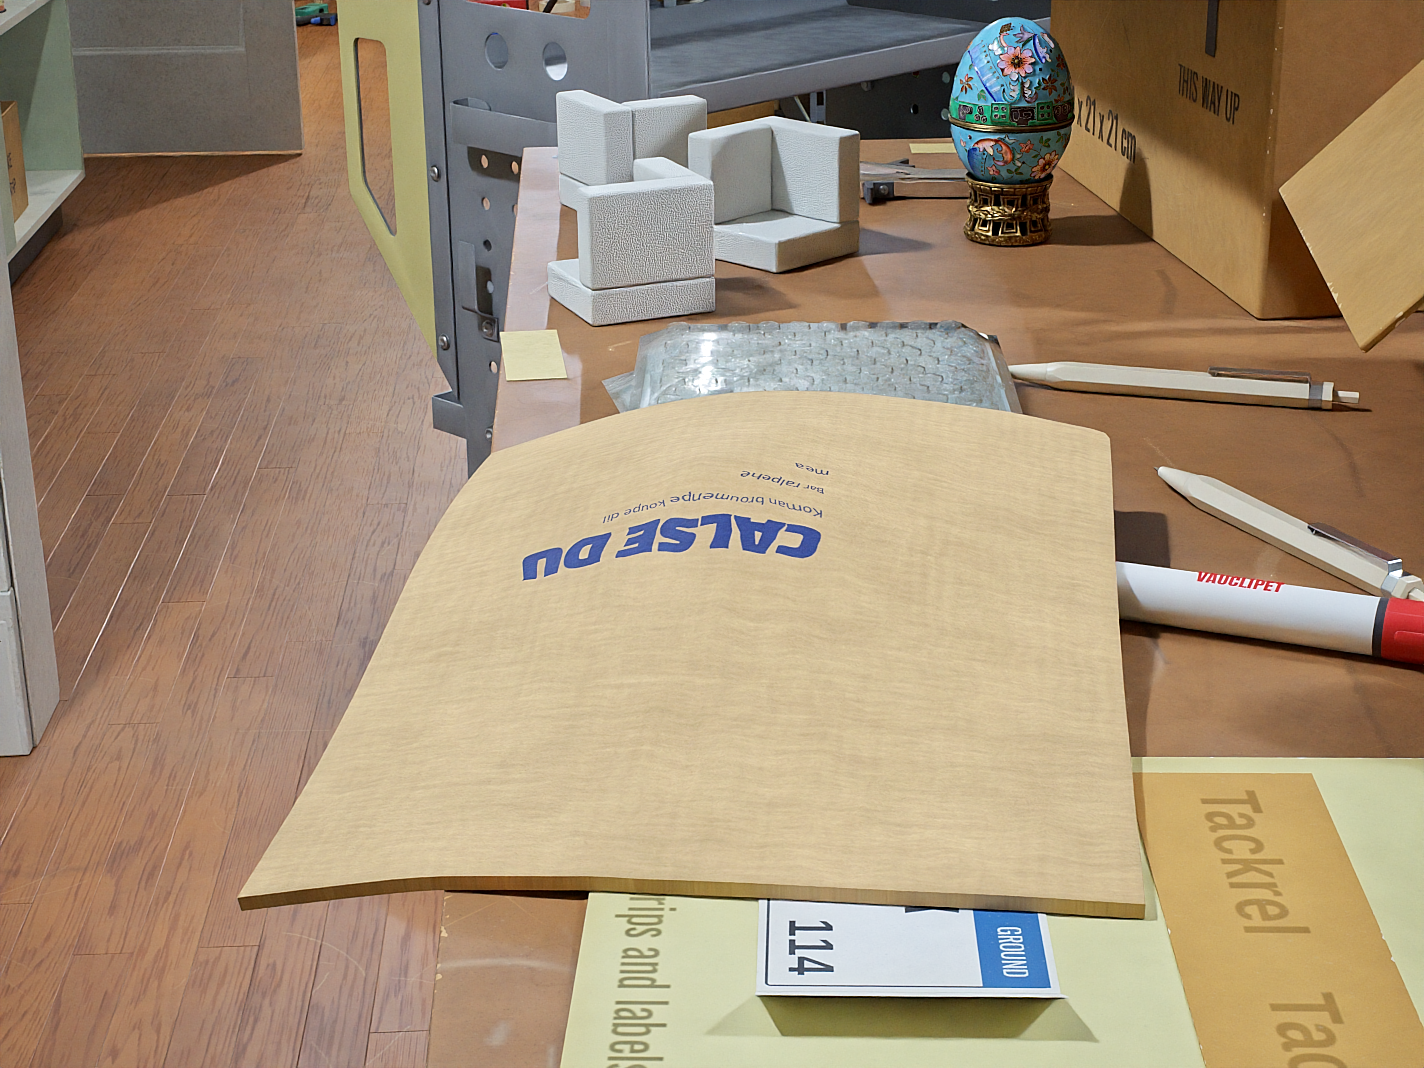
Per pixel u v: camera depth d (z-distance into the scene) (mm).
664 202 1019
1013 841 577
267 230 4854
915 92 2773
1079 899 551
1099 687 653
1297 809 600
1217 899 558
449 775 620
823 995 512
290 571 3102
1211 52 1057
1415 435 879
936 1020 512
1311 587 743
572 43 2203
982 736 627
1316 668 686
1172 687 675
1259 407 912
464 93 2332
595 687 649
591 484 742
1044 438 782
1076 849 573
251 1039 2076
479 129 2275
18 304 4344
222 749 2613
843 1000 520
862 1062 498
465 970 537
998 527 718
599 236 1013
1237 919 549
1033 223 1176
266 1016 2110
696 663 653
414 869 575
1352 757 632
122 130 5506
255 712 2701
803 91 2290
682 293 1036
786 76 2260
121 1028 2095
